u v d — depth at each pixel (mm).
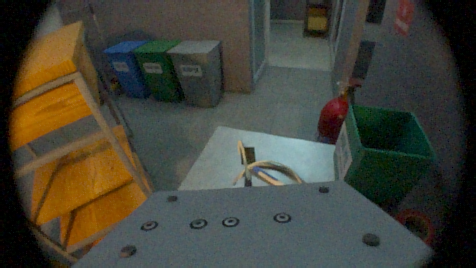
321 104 1960
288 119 1811
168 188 1328
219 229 86
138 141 1711
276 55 3021
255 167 314
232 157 344
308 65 2682
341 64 1859
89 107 568
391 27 551
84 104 575
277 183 290
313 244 70
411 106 401
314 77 2405
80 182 801
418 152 223
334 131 689
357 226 77
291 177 305
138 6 1928
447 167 257
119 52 1879
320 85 2248
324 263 60
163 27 2007
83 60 631
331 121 682
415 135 234
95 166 868
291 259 64
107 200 982
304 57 2906
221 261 66
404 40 459
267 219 91
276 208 101
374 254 60
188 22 1893
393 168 210
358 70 2509
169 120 1916
